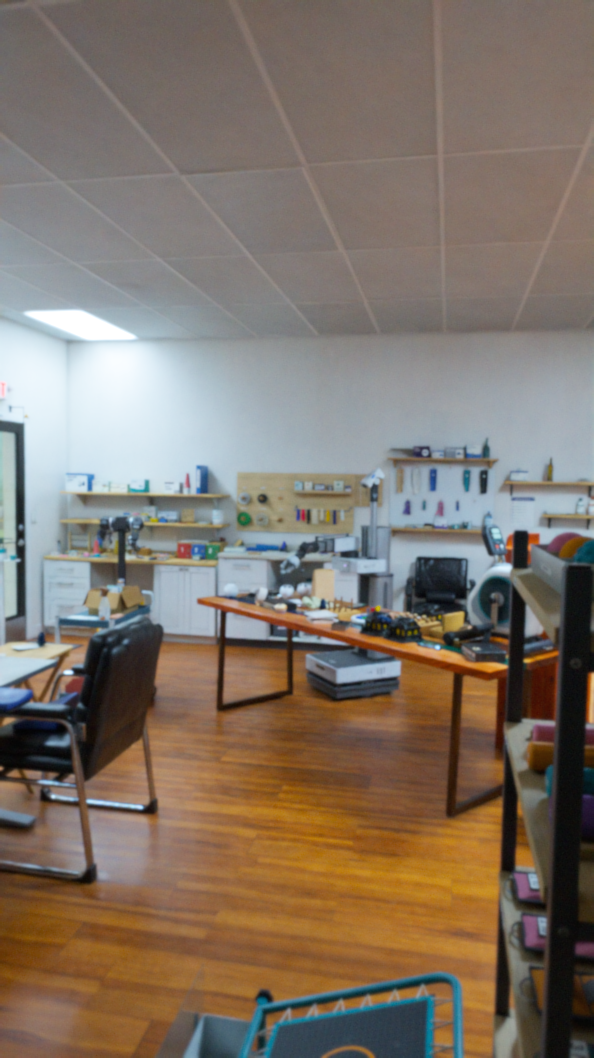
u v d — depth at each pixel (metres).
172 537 7.466
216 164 3.289
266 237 4.236
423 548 6.963
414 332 6.797
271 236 4.218
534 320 6.235
